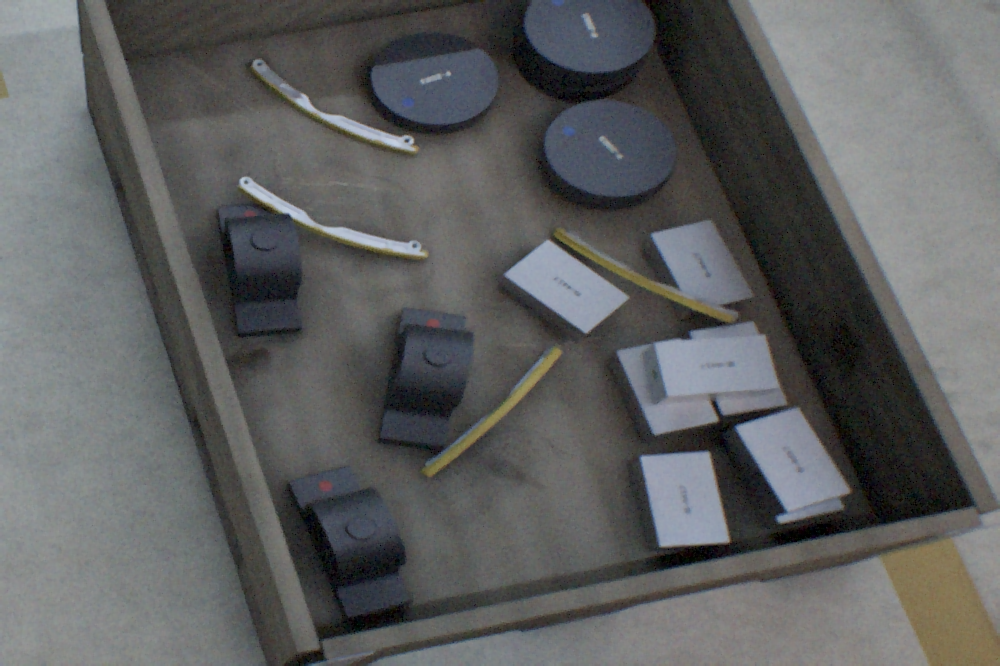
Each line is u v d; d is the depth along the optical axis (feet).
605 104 5.719
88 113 6.402
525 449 5.466
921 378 4.926
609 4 5.748
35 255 6.177
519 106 5.940
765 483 5.195
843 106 6.502
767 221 5.565
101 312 6.099
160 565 5.757
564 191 5.678
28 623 5.671
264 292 5.502
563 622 5.581
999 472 5.963
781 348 5.622
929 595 5.789
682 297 5.478
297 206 5.770
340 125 5.859
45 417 5.945
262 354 5.563
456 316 5.558
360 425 5.481
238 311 5.543
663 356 5.312
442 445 5.390
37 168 6.310
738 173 5.675
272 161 5.832
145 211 5.265
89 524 5.804
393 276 5.682
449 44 5.908
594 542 5.356
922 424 4.951
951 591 5.796
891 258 6.265
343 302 5.642
